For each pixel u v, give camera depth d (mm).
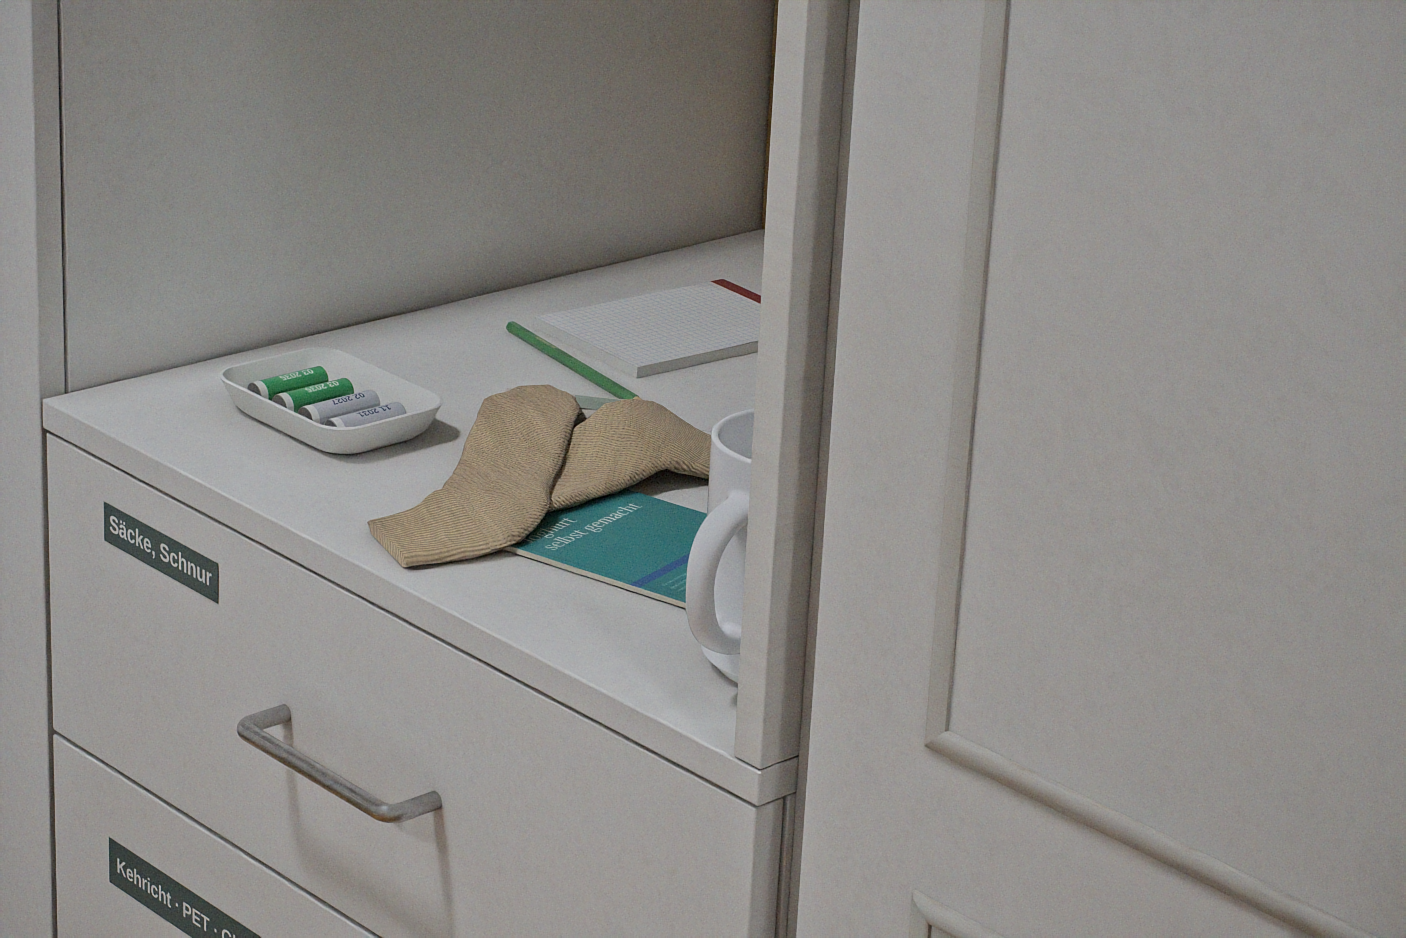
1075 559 1385
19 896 2100
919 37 1385
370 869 1807
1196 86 1285
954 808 1469
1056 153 1344
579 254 2210
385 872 1798
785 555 1520
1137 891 1400
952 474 1422
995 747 1442
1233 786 1348
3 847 2101
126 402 1950
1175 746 1366
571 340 2076
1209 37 1276
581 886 1674
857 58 1414
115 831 1996
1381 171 1231
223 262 2012
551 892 1693
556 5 2131
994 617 1426
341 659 1785
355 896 1824
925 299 1415
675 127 2235
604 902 1663
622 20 2174
